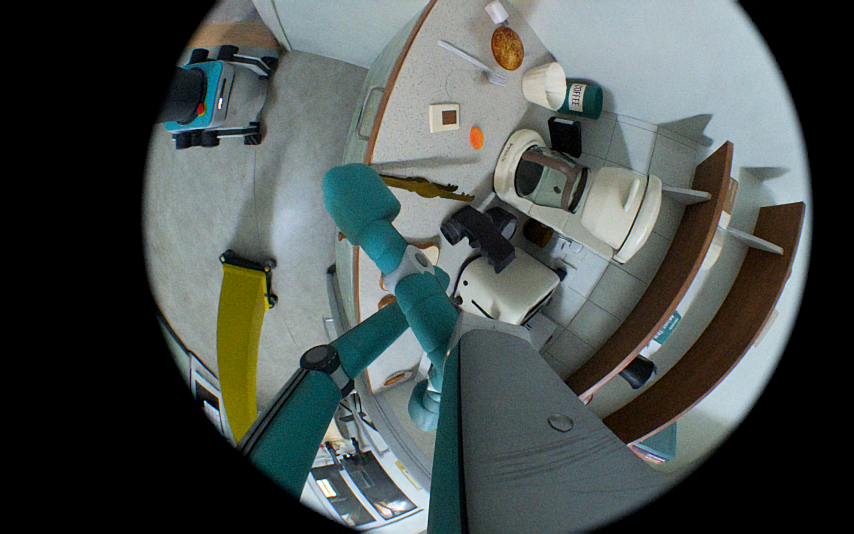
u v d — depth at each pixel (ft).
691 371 0.503
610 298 1.534
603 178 0.819
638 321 1.040
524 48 0.935
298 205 2.406
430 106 0.751
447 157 0.966
